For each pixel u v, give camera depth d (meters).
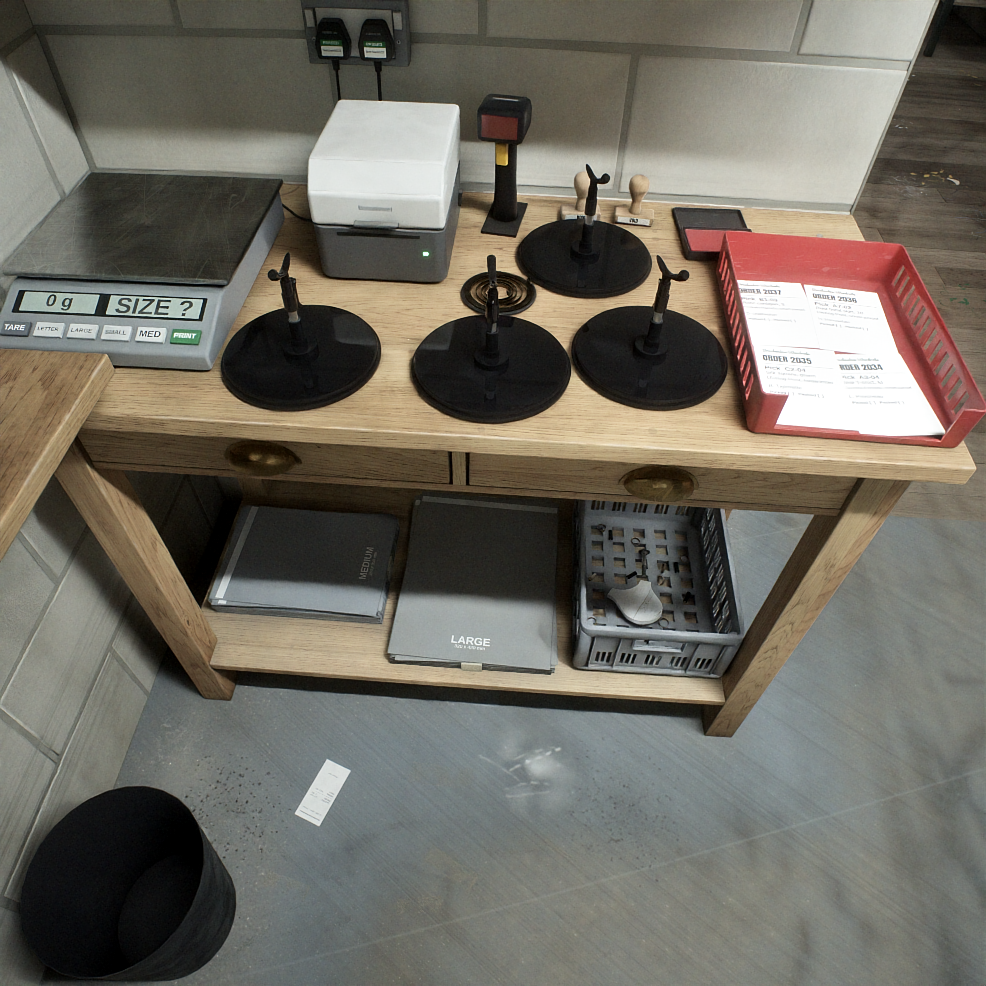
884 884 1.349
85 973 1.045
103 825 1.191
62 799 1.259
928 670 1.640
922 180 3.187
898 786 1.469
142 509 1.135
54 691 1.222
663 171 1.167
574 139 1.139
